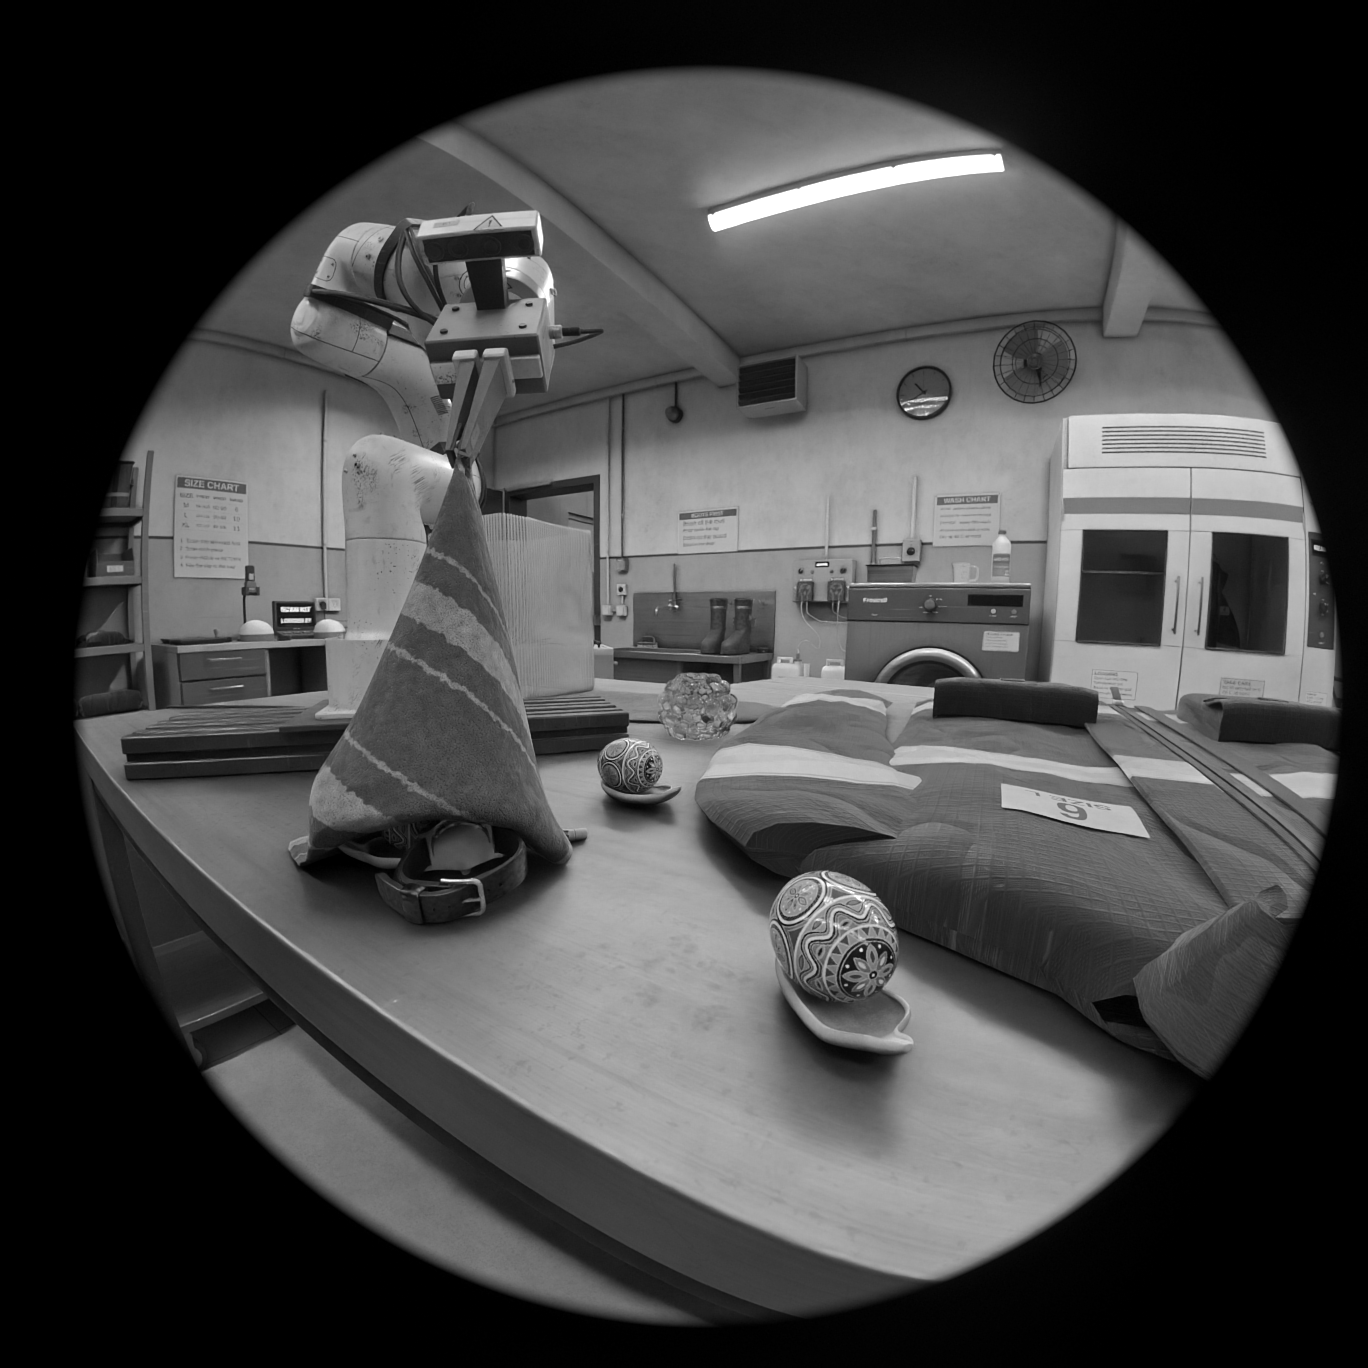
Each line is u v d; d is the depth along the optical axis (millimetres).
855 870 264
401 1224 590
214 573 2925
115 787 397
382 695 279
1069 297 2498
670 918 259
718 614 3558
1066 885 208
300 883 272
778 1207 119
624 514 4146
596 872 305
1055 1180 117
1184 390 2435
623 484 4120
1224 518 1934
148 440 2448
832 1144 138
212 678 2529
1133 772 380
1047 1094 149
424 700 274
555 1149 144
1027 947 204
